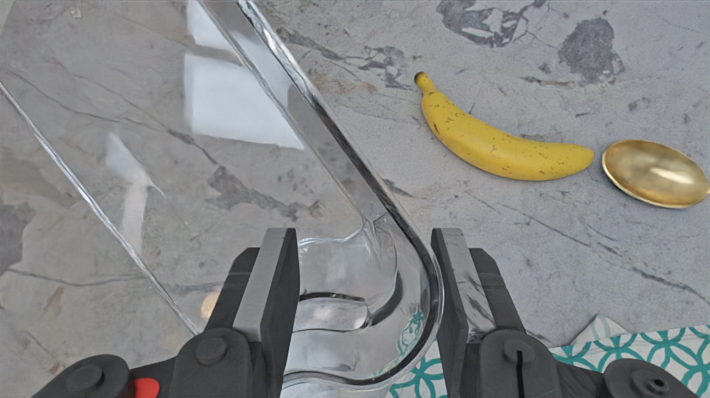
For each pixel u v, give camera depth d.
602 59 0.396
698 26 0.401
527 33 0.404
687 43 0.397
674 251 0.353
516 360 0.071
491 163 0.342
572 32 0.403
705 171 0.368
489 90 0.391
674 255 0.352
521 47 0.400
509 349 0.073
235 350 0.075
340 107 0.390
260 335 0.083
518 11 0.409
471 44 0.402
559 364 0.078
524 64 0.396
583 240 0.357
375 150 0.380
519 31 0.404
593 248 0.355
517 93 0.390
